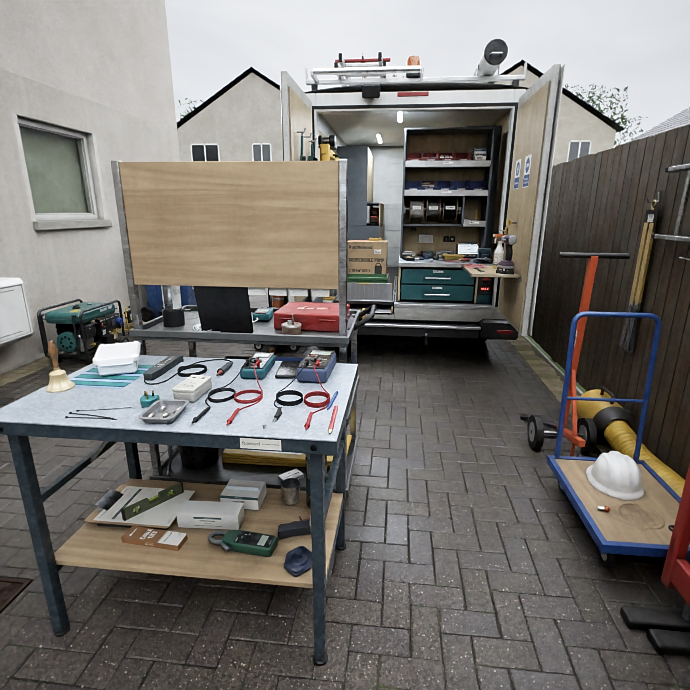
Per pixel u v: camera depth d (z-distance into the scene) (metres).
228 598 1.638
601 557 1.835
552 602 1.631
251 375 1.535
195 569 1.412
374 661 1.412
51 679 1.353
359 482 2.345
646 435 2.595
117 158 5.285
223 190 1.663
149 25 5.842
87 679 1.353
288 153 2.835
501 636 1.502
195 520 1.585
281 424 1.221
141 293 5.879
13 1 3.819
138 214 1.723
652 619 1.523
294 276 1.726
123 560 1.446
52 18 4.245
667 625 1.506
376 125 4.679
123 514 1.589
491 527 2.017
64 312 3.986
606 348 3.126
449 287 3.976
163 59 6.209
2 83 3.741
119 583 1.702
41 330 3.991
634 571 1.773
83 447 2.678
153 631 1.507
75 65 4.562
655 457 2.342
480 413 3.158
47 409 1.303
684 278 2.303
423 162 4.061
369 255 4.469
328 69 3.496
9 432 1.243
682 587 1.529
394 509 2.134
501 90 3.393
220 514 1.576
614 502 1.936
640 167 2.766
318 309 2.011
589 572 1.768
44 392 1.424
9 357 3.906
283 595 1.653
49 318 3.983
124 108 5.385
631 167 2.879
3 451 2.626
